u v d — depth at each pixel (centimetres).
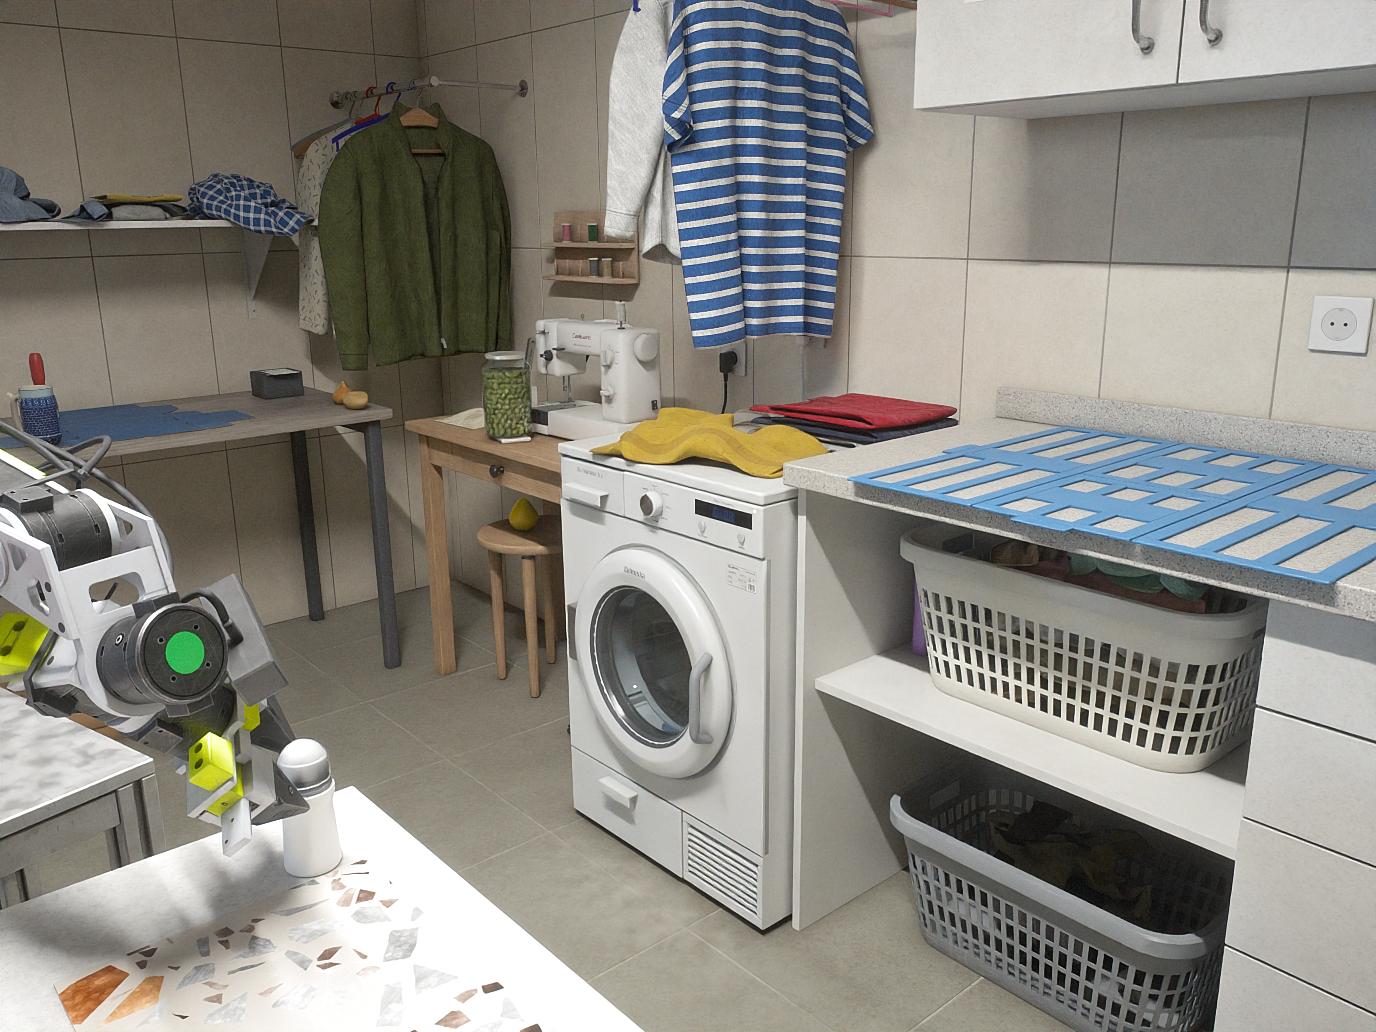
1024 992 188.2
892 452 190.4
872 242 239.4
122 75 311.6
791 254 224.8
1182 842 196.2
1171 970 166.5
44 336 311.0
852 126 231.6
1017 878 179.2
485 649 346.3
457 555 408.7
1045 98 169.4
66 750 111.5
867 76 232.7
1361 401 173.0
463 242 329.2
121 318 323.0
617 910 215.3
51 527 71.3
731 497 190.2
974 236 220.1
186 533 346.4
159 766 274.6
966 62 176.3
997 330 219.9
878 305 241.2
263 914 82.2
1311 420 179.0
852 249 243.8
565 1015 71.8
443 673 326.7
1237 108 179.1
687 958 201.1
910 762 222.0
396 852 90.6
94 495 74.8
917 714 182.8
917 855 198.2
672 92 197.6
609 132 218.0
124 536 75.6
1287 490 161.4
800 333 228.2
